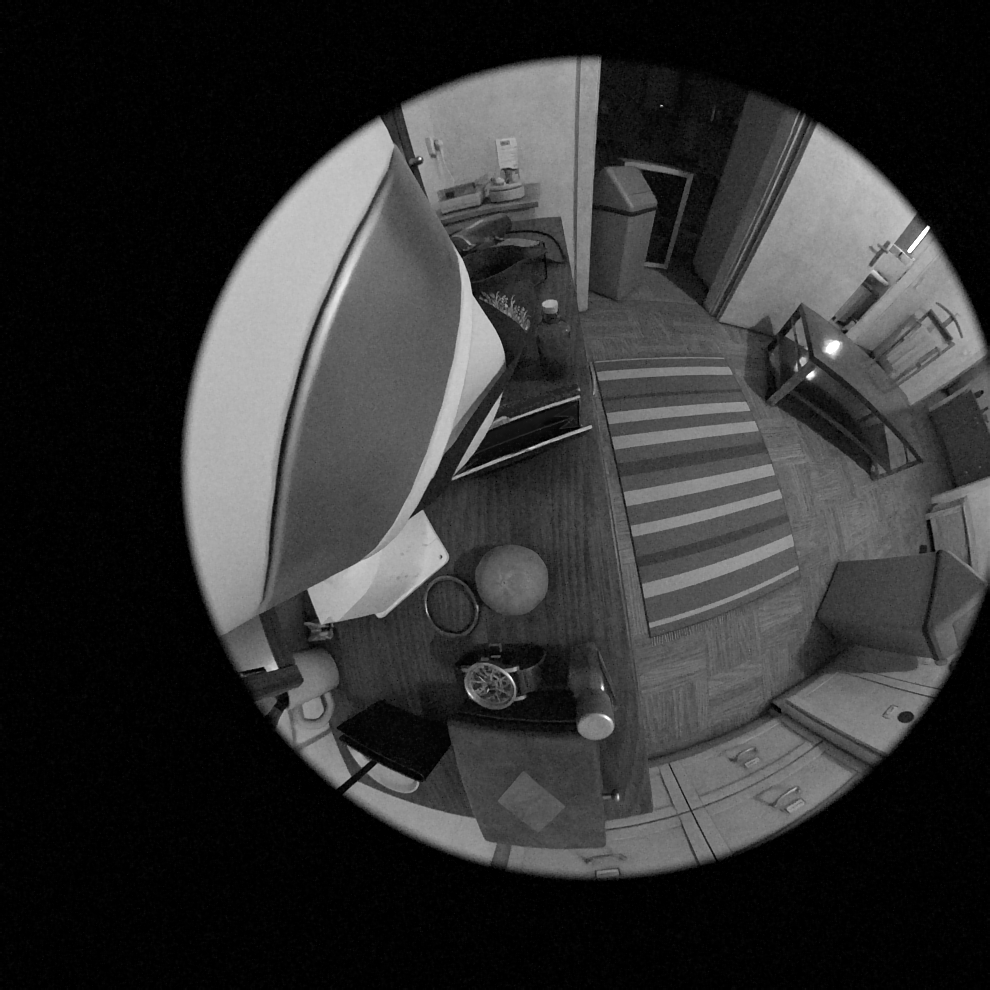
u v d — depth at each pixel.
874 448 1.025
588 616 0.210
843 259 0.711
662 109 0.937
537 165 0.542
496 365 0.065
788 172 0.428
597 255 1.185
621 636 0.204
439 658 0.182
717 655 0.802
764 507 1.022
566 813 0.082
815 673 0.724
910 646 0.333
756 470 1.083
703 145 1.130
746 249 0.939
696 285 1.615
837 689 0.507
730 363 1.318
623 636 0.204
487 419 0.071
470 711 0.131
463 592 0.209
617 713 0.175
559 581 0.220
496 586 0.169
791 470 1.103
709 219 1.191
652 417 1.141
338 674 0.145
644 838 0.212
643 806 0.121
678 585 0.899
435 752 0.109
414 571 0.193
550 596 0.214
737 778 0.364
